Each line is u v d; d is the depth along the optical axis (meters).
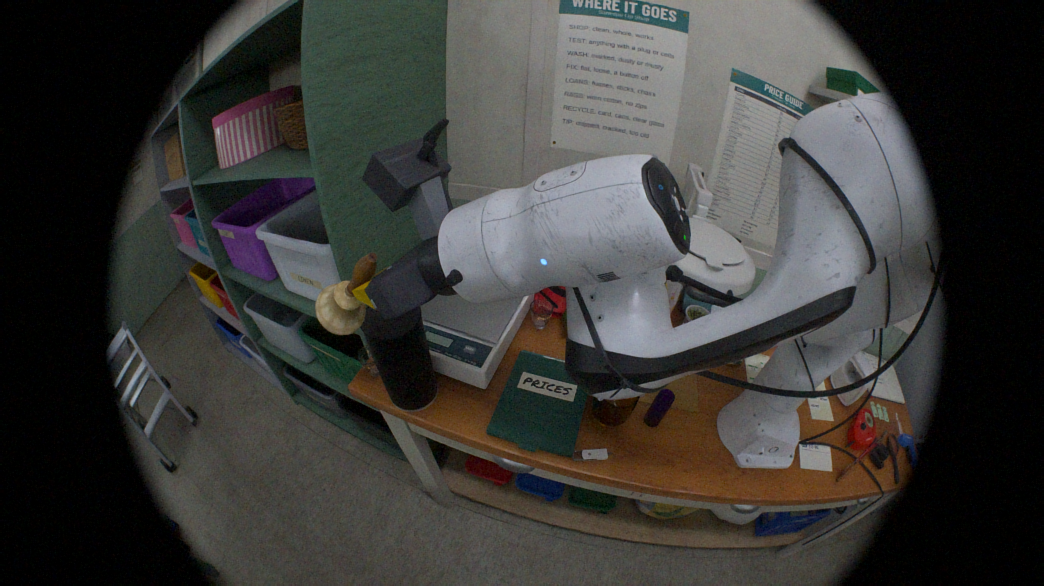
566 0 0.520
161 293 1.935
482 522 1.179
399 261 0.306
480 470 1.147
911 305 0.167
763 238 0.727
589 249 0.201
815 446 0.511
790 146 0.137
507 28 0.605
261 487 1.082
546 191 0.208
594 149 0.753
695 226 0.513
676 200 0.203
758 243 0.744
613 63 0.600
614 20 0.526
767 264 0.761
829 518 0.902
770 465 0.491
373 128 0.561
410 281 0.287
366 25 0.403
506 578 0.994
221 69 0.417
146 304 1.694
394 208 0.258
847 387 0.212
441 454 1.406
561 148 0.779
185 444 1.057
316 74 0.367
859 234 0.111
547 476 0.658
